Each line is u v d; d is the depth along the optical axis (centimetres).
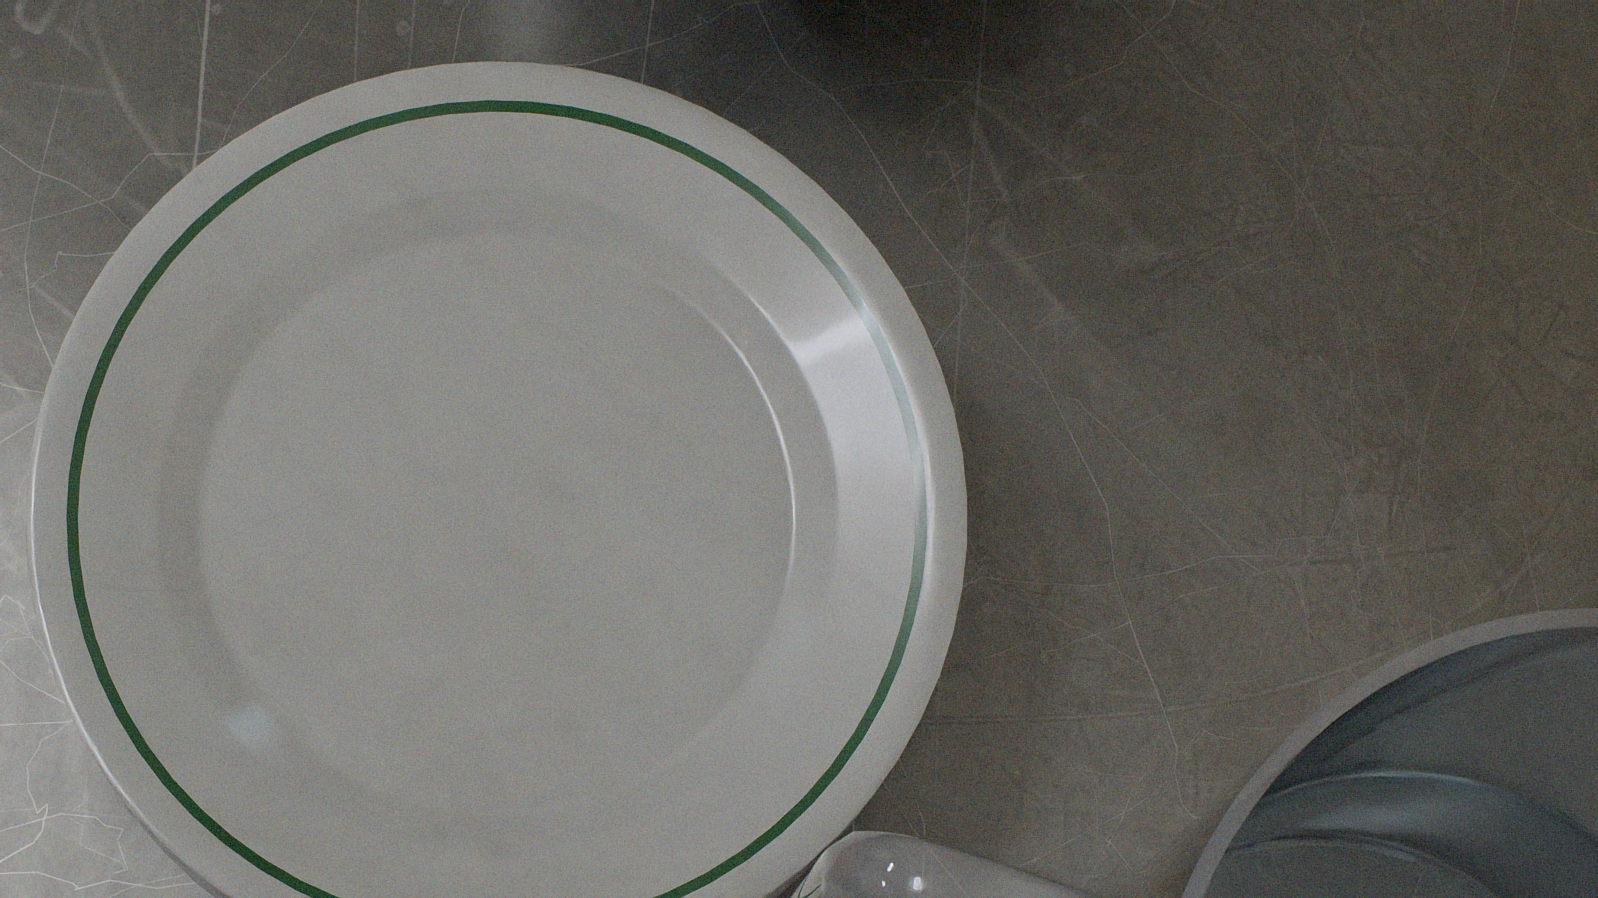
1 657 65.6
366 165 61.9
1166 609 65.4
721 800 60.0
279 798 60.2
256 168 61.7
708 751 60.5
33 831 65.0
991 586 65.5
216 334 61.7
